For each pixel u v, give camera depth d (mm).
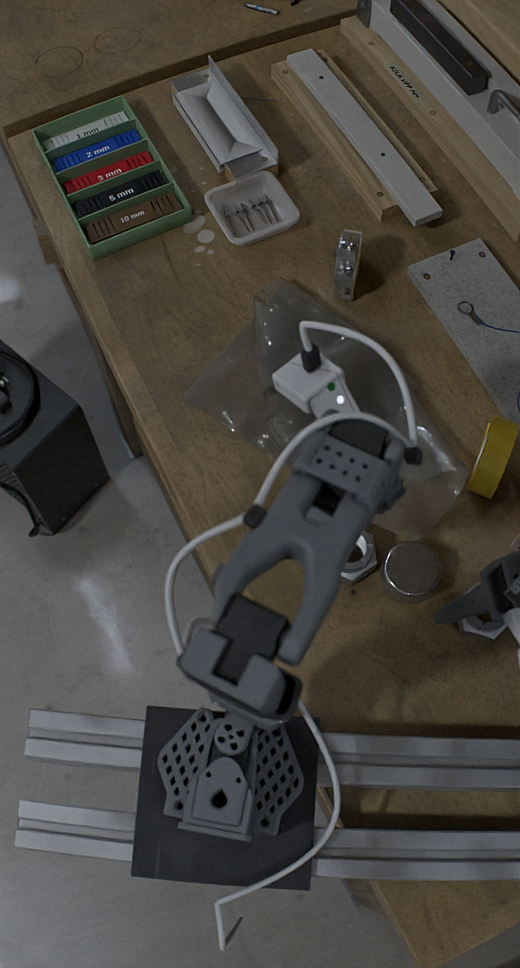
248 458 842
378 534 812
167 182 973
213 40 1079
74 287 936
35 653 1653
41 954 1427
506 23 539
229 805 606
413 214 917
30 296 1975
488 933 670
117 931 1448
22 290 1982
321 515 611
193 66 1081
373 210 957
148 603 1694
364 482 525
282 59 1063
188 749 691
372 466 531
